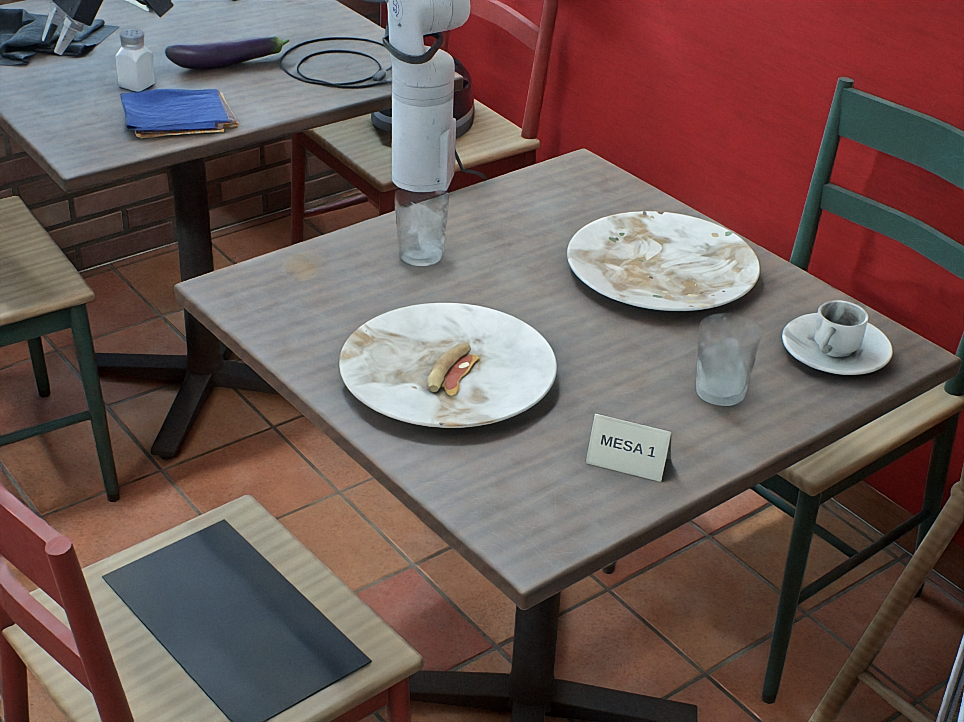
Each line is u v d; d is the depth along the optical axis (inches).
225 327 74.43
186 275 113.64
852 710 93.69
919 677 96.30
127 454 112.67
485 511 63.22
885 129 91.78
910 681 95.97
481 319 74.66
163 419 116.54
